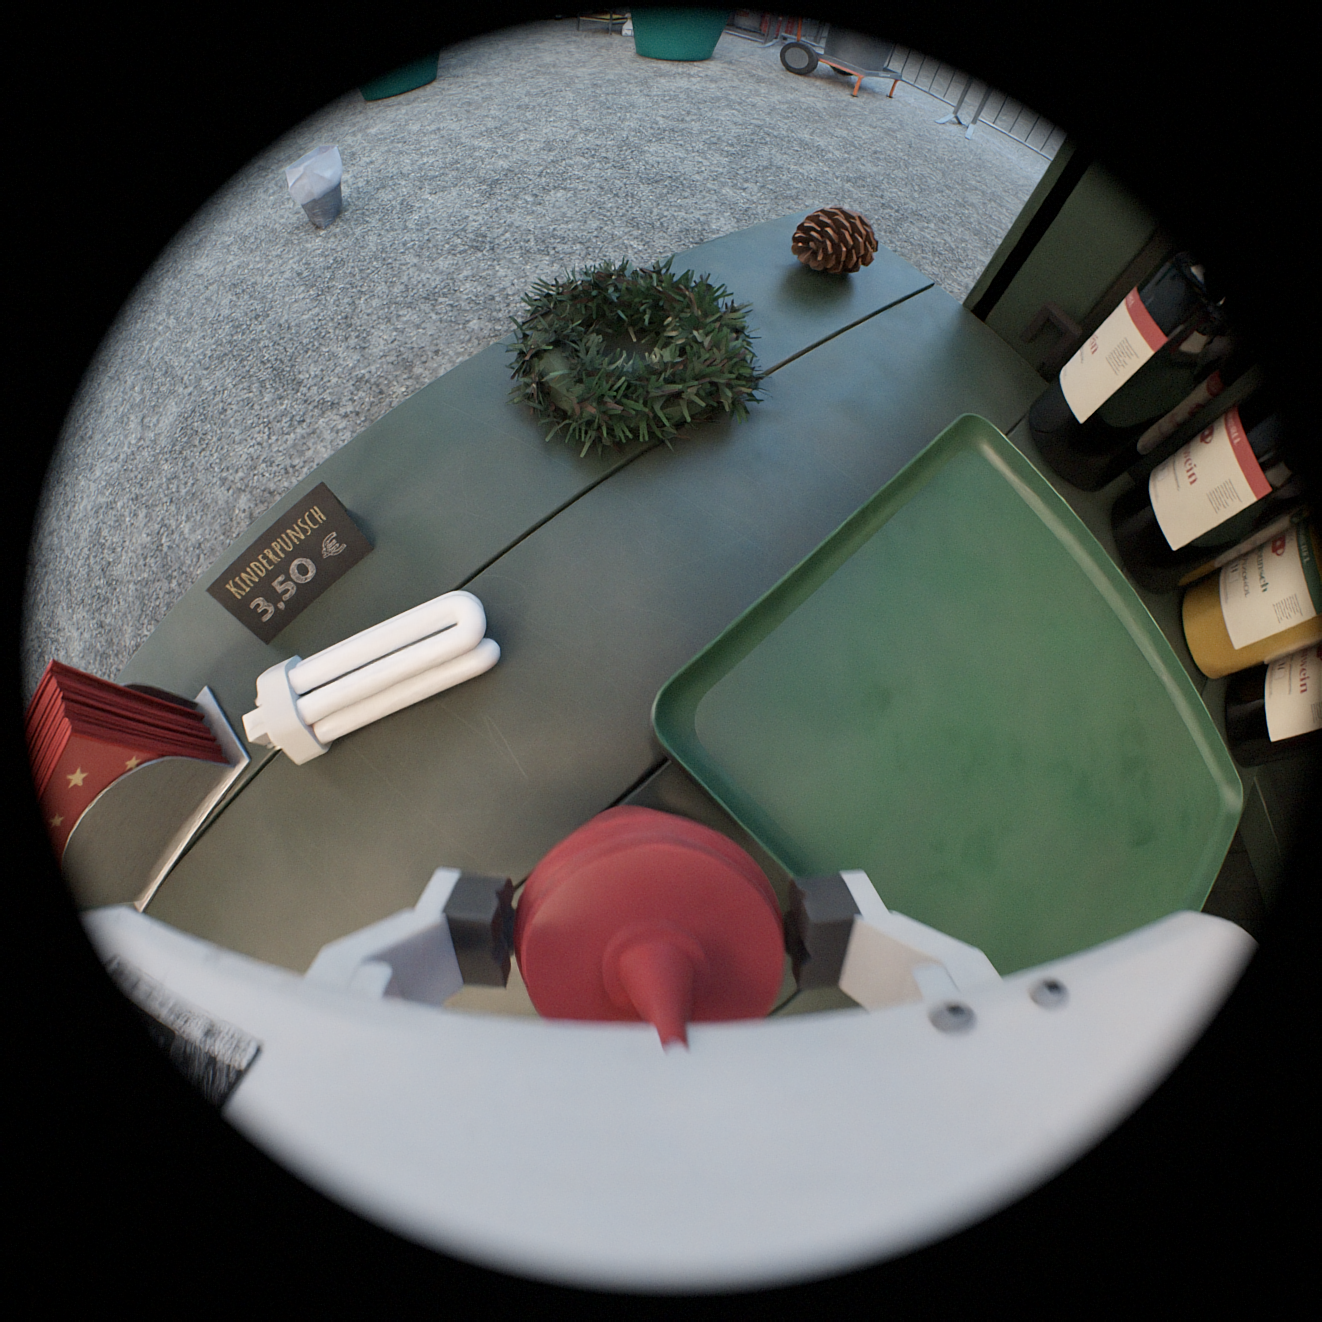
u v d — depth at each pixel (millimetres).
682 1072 51
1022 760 265
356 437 295
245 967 55
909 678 270
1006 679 275
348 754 253
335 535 256
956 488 302
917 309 368
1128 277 269
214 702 245
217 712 244
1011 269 317
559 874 94
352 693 223
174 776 191
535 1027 57
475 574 283
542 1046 54
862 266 375
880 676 269
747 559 297
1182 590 334
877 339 352
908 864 247
